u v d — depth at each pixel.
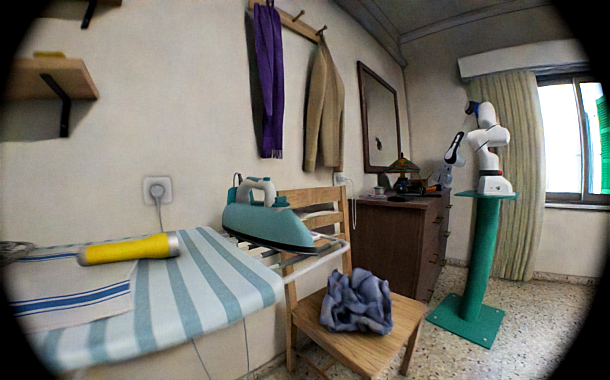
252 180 0.434
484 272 0.839
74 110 0.322
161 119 0.492
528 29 0.863
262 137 0.691
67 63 0.201
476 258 0.884
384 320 0.537
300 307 0.711
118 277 0.186
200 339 0.557
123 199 0.429
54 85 0.225
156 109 0.479
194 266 0.247
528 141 1.034
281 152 0.735
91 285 0.155
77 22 0.271
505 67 1.048
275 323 0.788
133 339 0.106
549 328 0.532
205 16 0.539
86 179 0.360
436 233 1.068
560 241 0.880
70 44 0.276
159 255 0.249
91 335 0.090
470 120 1.081
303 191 0.802
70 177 0.329
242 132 0.677
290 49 0.814
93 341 0.086
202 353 0.554
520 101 1.031
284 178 0.813
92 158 0.369
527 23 0.850
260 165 0.733
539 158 0.969
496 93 1.177
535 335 0.549
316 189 0.855
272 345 0.775
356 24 1.245
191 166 0.562
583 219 0.728
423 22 1.516
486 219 0.844
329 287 0.660
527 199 1.061
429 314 1.038
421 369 0.658
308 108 0.847
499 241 1.236
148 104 0.462
